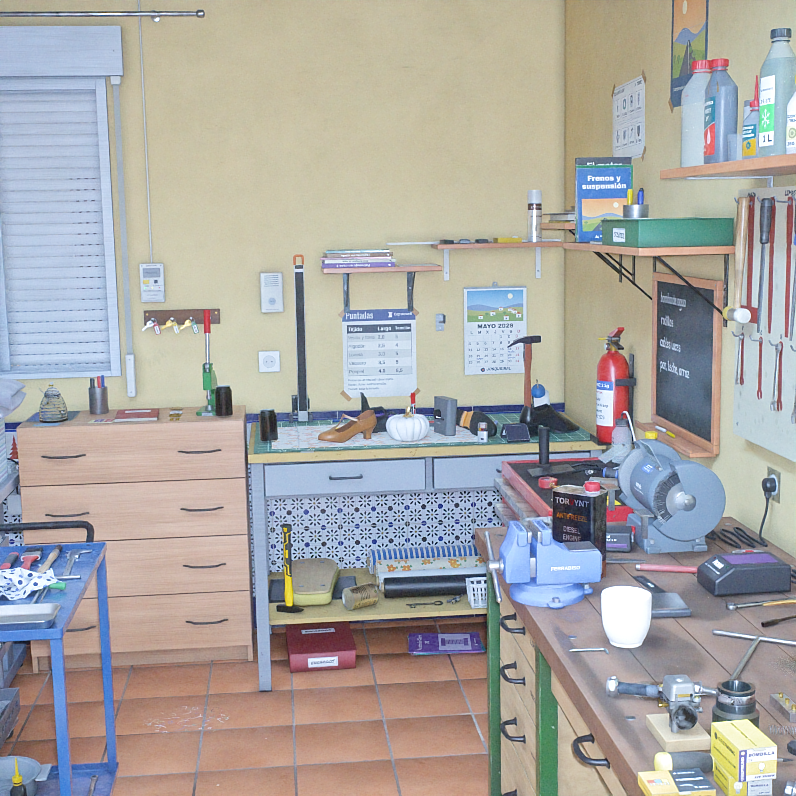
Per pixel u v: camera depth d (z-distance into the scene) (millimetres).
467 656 4606
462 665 4515
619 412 3963
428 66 4719
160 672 4502
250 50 4640
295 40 4652
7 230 4721
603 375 3959
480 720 4019
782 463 2824
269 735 3934
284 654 4664
